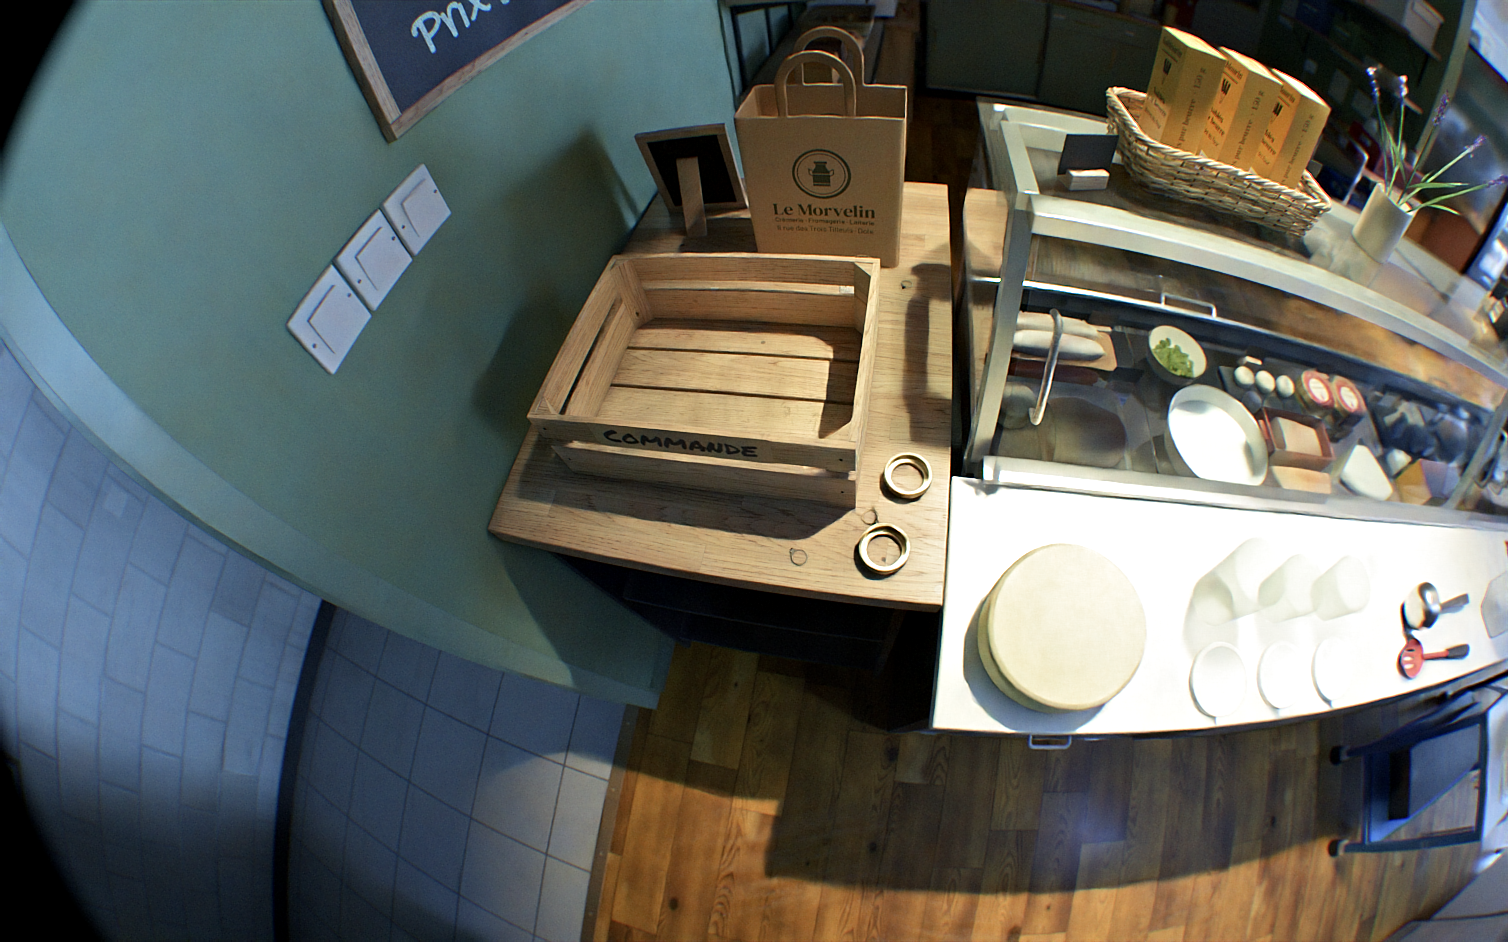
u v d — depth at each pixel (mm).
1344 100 1525
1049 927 958
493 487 705
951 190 2524
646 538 659
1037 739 1254
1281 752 1066
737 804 1236
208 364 250
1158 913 904
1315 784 967
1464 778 639
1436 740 650
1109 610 522
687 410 745
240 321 279
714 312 817
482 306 634
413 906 994
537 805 1230
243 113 209
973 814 1170
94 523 477
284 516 353
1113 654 497
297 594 1378
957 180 2575
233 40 155
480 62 475
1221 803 1040
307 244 339
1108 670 489
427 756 1292
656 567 648
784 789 1252
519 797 1241
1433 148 1015
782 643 1350
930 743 1286
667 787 1265
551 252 769
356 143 360
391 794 1207
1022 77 2865
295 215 314
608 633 1096
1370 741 964
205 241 218
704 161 885
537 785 1263
